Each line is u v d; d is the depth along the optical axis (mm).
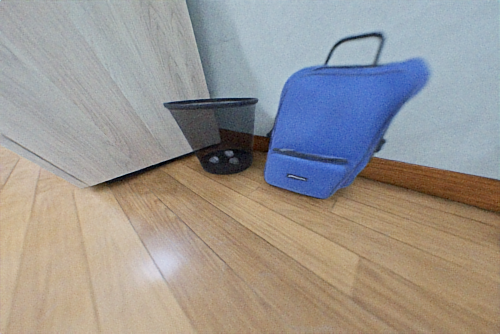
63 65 273
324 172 253
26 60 244
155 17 331
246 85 473
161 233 284
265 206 338
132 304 190
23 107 264
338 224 287
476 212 300
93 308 187
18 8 219
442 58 225
